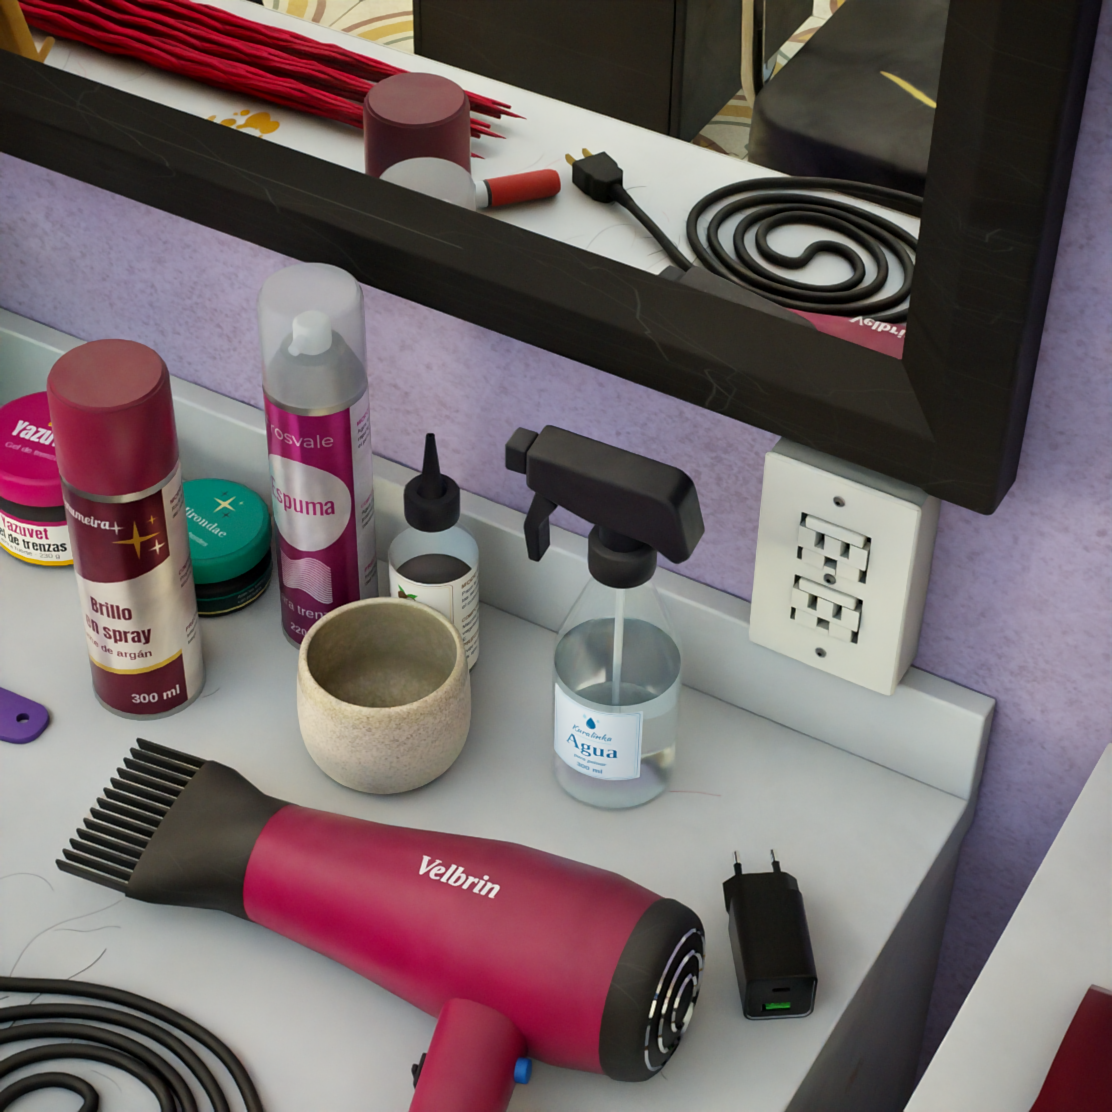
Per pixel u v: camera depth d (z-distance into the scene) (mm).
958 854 1272
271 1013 1125
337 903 1098
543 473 1110
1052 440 1082
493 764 1237
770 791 1227
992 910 1289
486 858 1086
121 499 1156
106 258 1333
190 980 1138
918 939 1257
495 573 1300
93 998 1127
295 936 1120
